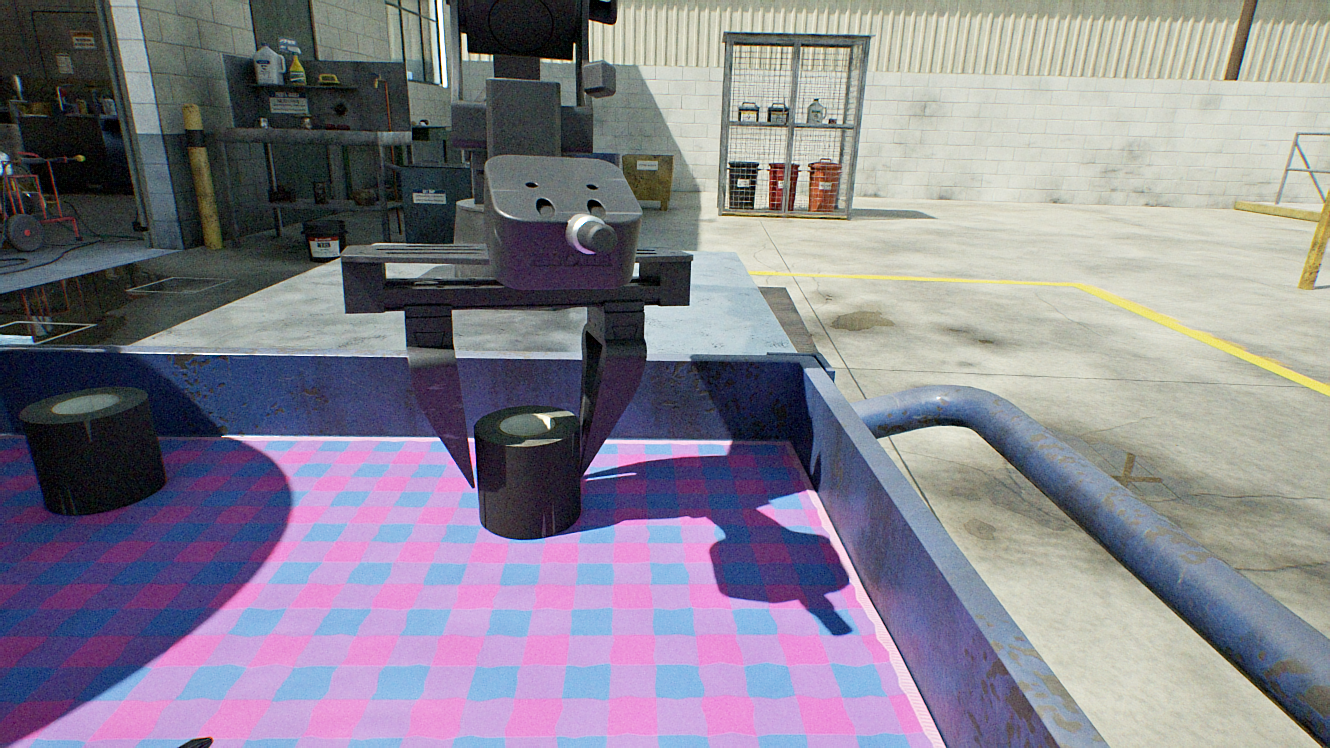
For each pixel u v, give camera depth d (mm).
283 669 254
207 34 5352
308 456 413
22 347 421
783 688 252
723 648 271
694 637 276
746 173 8195
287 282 707
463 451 329
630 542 337
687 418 447
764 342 554
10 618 275
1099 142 10588
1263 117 10373
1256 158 10553
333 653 262
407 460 412
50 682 245
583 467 357
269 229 6230
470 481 341
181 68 5103
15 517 343
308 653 262
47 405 351
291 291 671
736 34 7529
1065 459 313
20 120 8360
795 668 262
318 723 232
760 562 325
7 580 297
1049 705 178
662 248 356
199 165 5086
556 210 219
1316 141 10442
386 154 8467
